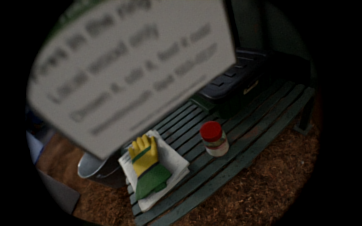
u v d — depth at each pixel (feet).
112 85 0.320
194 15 0.327
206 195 1.155
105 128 0.360
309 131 1.813
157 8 0.284
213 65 0.423
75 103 0.299
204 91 1.497
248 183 1.779
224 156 1.344
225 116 1.603
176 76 0.384
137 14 0.274
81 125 0.327
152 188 1.258
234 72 1.543
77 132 0.330
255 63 1.489
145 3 0.269
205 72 0.422
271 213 1.386
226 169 1.244
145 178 1.364
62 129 0.309
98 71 0.292
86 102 0.309
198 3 0.316
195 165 1.415
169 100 0.410
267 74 1.564
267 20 1.477
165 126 2.081
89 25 0.244
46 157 5.702
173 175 1.367
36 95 0.249
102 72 0.297
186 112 2.098
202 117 1.870
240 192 1.745
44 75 0.243
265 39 1.689
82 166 2.528
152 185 1.277
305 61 1.363
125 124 0.382
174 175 1.362
